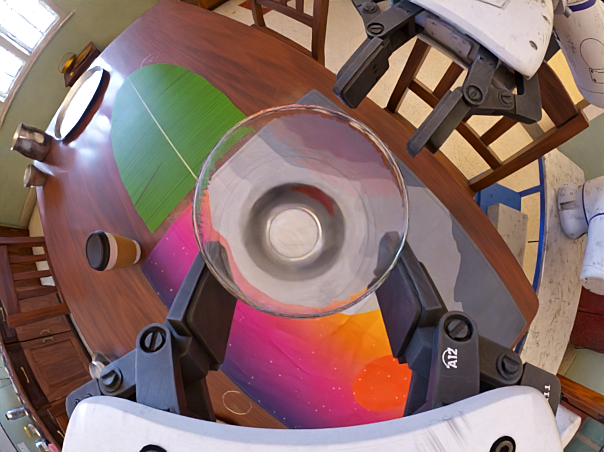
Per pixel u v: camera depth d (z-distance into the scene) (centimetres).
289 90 38.5
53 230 41.6
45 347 75.6
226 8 134.7
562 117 23.2
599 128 45.4
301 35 124.5
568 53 8.0
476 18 6.0
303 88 38.4
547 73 20.1
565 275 43.8
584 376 51.3
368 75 11.0
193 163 38.5
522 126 107.9
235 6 134.1
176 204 38.1
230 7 134.4
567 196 41.8
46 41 50.2
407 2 8.2
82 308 38.4
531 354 42.8
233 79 39.8
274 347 34.7
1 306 50.4
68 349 95.8
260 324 35.1
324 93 38.0
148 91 41.7
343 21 123.9
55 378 67.2
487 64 7.6
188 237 37.3
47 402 46.9
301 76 38.7
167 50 43.0
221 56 40.8
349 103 12.3
